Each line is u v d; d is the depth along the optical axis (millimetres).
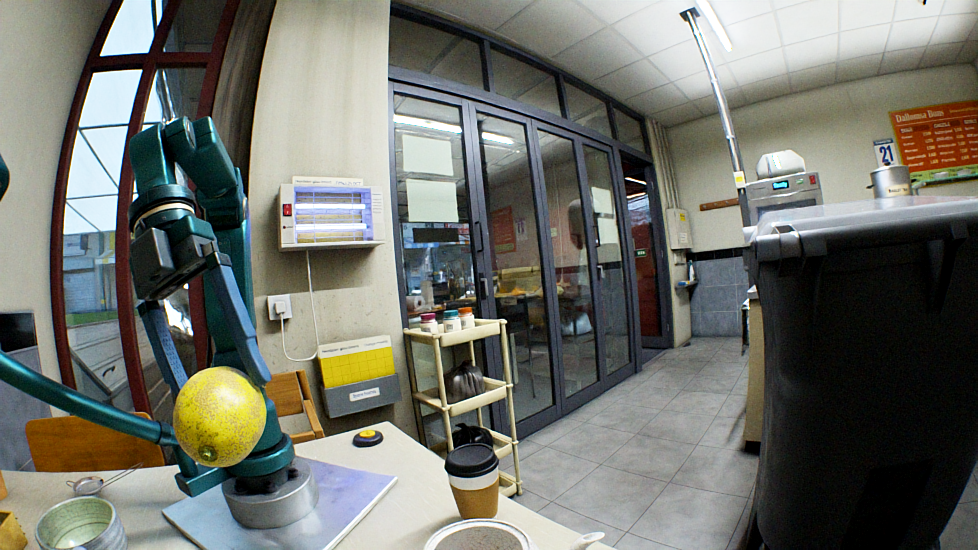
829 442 413
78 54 492
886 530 290
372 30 1392
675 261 3671
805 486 440
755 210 1398
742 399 1923
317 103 1226
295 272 1152
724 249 3597
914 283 304
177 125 209
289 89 1144
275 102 1107
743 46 2040
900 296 326
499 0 1753
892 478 306
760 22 1679
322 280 1219
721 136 3465
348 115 1317
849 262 394
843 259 401
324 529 329
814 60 1941
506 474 1512
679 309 3721
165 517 264
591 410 2348
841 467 384
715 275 3705
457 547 287
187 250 199
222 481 308
